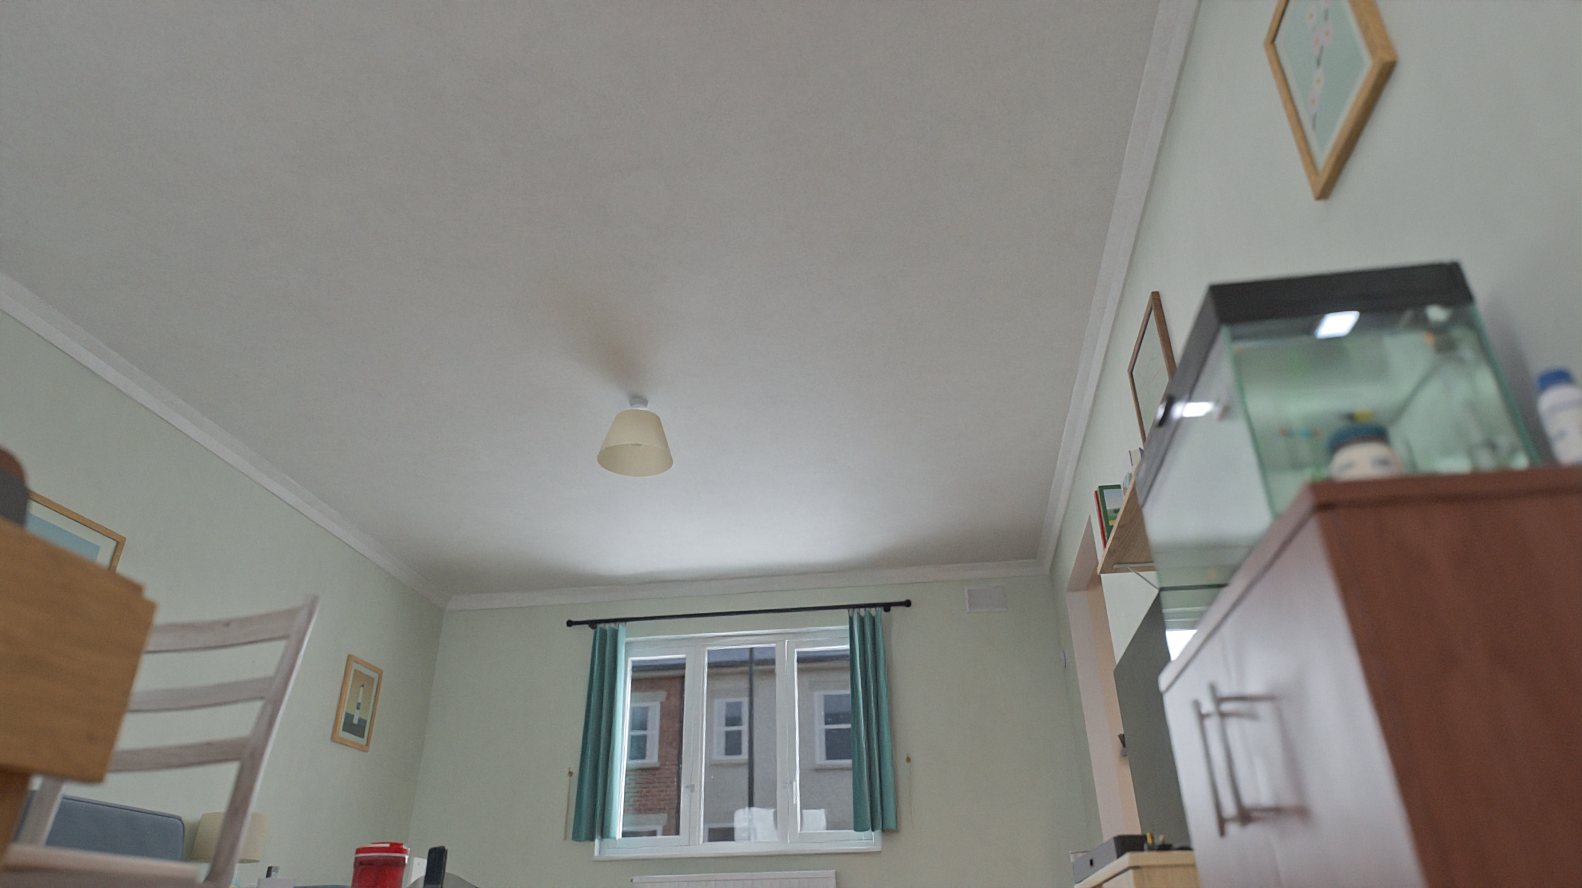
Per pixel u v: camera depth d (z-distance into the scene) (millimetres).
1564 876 829
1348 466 1059
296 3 2482
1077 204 3175
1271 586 1130
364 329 3733
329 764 5112
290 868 4756
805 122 2847
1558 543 950
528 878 5618
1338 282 1310
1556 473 976
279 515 4862
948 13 2530
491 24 2540
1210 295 1331
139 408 4044
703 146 2924
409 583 5997
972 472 4907
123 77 2682
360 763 5385
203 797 4232
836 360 3973
